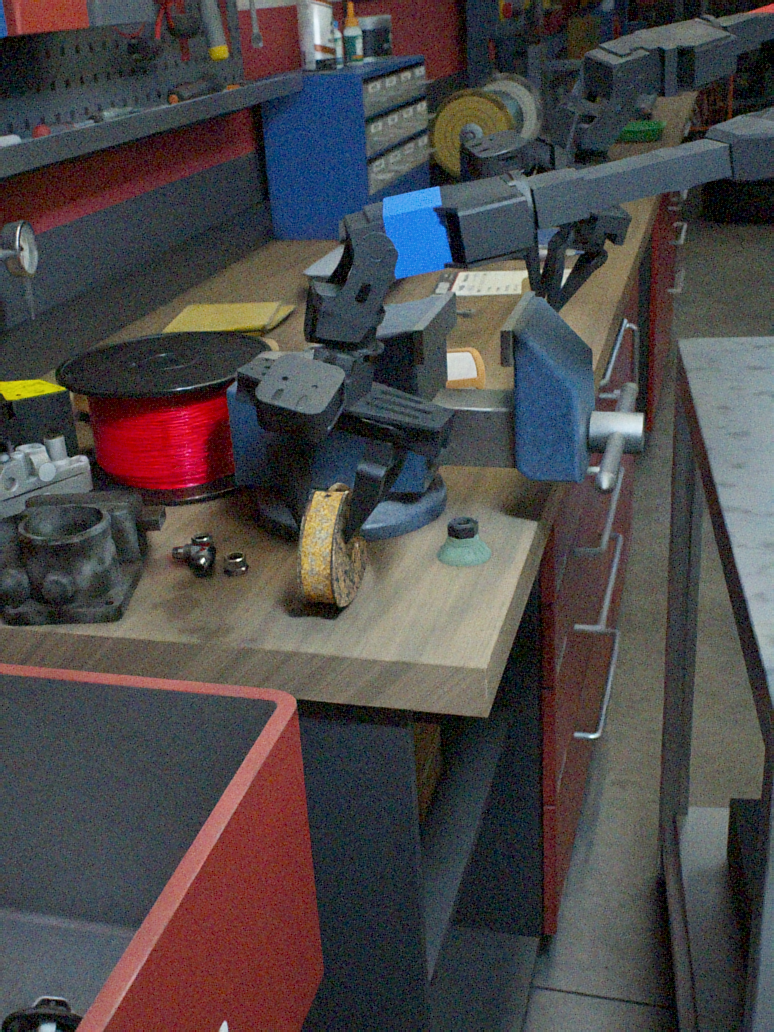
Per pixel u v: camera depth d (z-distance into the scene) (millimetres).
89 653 903
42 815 854
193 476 1133
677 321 4969
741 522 1055
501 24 3849
